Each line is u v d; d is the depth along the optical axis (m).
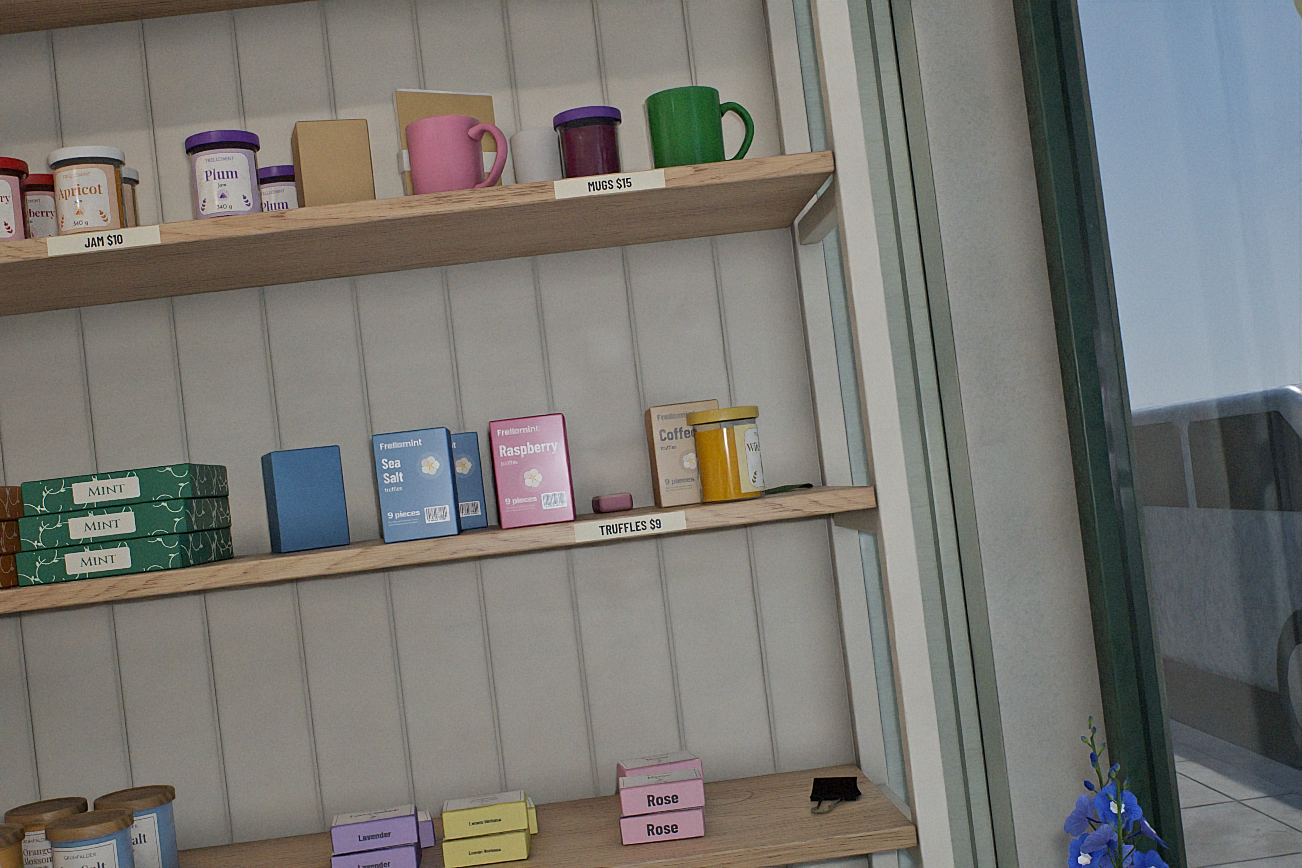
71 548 1.458
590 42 1.775
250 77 1.753
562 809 1.700
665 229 1.685
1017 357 1.702
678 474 1.563
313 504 1.581
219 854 1.672
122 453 1.732
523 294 1.762
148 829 1.580
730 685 1.760
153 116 1.746
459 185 1.515
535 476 1.464
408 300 1.755
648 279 1.770
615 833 1.553
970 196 1.705
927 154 1.722
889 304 1.799
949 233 1.702
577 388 1.762
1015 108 1.711
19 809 1.606
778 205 1.615
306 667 1.735
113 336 1.736
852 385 1.793
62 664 1.721
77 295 1.647
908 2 1.725
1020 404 1.700
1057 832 1.687
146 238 1.419
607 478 1.760
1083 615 1.696
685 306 1.771
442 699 1.742
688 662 1.758
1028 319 1.704
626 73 1.776
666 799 1.494
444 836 1.482
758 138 1.782
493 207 1.438
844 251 1.465
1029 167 1.710
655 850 1.463
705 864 1.427
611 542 1.758
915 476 1.794
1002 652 1.690
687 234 1.740
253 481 1.739
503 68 1.769
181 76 1.749
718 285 1.771
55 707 1.719
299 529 1.573
